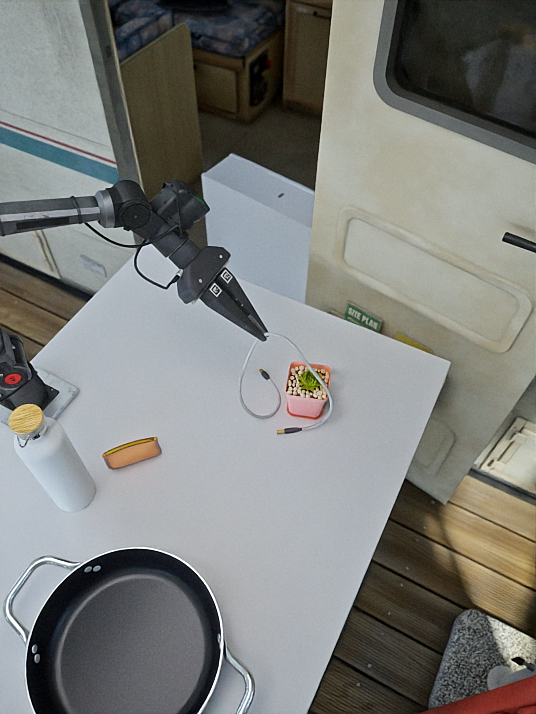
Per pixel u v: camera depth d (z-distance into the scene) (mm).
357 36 957
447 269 1161
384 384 1123
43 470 822
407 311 1319
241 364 1149
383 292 1321
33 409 778
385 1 881
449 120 942
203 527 944
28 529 938
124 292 1267
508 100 984
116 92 1456
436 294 1225
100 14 1302
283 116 3162
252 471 1006
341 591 884
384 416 1078
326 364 1151
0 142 1840
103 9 1304
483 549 1703
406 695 1468
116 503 968
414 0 942
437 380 1130
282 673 813
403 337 1383
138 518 952
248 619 857
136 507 964
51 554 914
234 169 1880
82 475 907
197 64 2959
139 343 1180
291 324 1215
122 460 970
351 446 1038
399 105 983
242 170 1877
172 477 998
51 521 947
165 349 1171
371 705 1454
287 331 1203
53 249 2188
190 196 866
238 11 2921
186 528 943
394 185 1110
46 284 2357
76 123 1590
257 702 791
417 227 1141
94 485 974
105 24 1328
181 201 866
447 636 1555
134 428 1057
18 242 2258
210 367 1144
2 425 1058
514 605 1605
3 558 909
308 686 804
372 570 1663
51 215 783
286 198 1788
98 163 1671
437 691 1413
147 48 2106
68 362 1148
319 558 914
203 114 3168
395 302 1325
